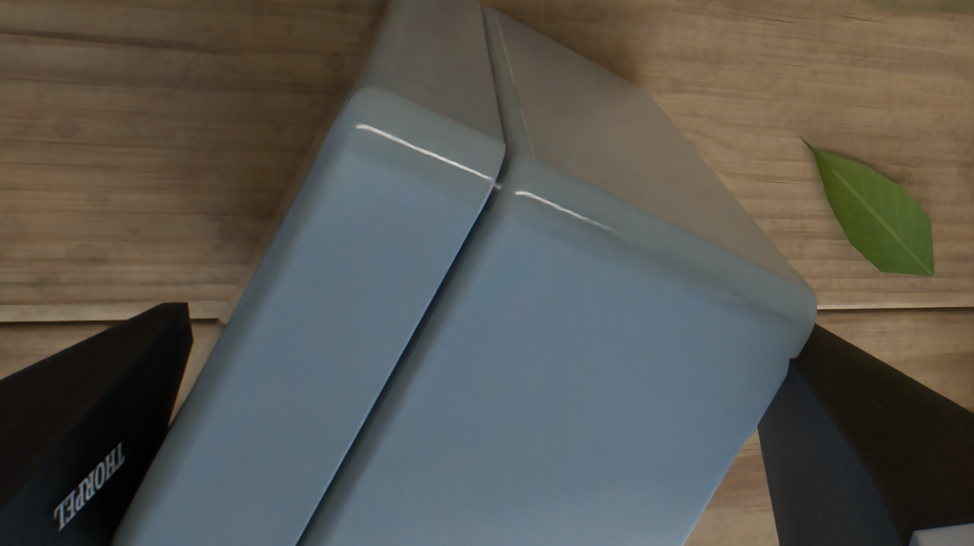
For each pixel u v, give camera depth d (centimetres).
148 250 19.1
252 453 9.1
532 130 11.0
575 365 10.2
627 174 11.8
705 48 22.3
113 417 8.9
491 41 15.9
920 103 25.1
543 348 10.0
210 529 9.1
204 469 9.0
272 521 9.4
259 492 9.2
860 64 24.0
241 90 18.9
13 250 18.2
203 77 18.5
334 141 8.6
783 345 11.2
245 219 19.6
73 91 17.8
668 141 16.3
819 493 10.2
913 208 25.5
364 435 9.6
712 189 14.3
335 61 19.4
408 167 8.9
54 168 18.0
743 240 12.1
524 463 10.3
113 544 8.9
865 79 24.2
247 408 8.9
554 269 9.8
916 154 25.5
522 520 10.5
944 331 27.8
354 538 9.8
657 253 10.3
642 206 10.6
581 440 10.5
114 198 18.6
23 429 8.0
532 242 9.6
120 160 18.4
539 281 9.7
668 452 11.0
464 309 9.5
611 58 21.5
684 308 10.5
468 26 15.5
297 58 19.1
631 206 10.4
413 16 13.6
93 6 17.5
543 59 16.9
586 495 10.8
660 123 17.9
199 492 9.0
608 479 10.8
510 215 9.4
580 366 10.2
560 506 10.7
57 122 17.8
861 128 24.6
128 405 9.3
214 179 19.1
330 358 9.1
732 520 26.8
